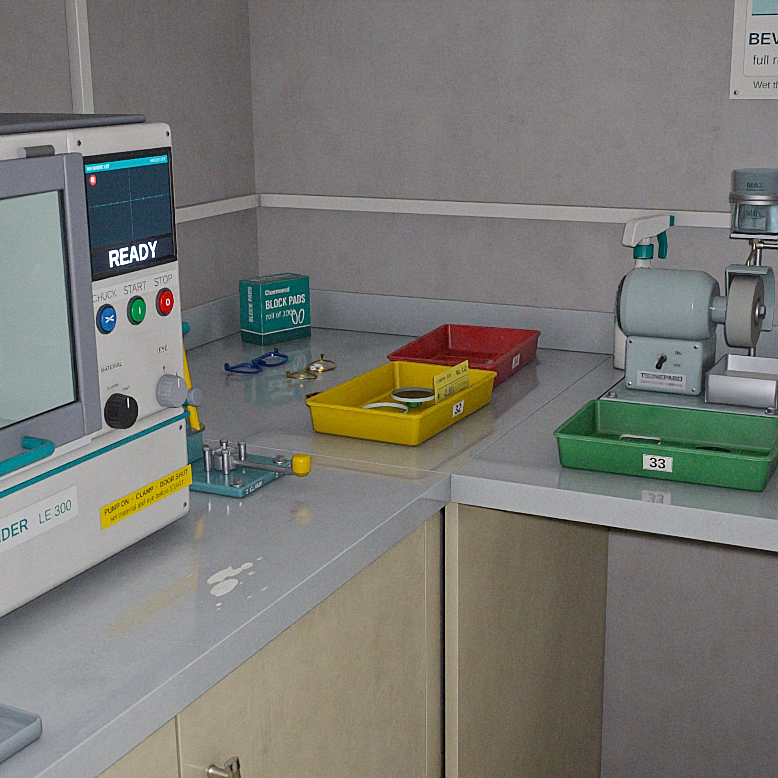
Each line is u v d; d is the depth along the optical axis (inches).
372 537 52.80
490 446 63.84
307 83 89.09
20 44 69.93
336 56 87.61
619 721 90.01
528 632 72.82
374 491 57.48
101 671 40.93
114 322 47.00
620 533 86.58
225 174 89.27
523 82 82.17
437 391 65.79
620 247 81.89
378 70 86.47
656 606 86.67
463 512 61.79
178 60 83.02
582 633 83.04
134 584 47.66
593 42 79.57
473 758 66.63
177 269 50.54
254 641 44.93
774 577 82.51
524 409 70.39
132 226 47.55
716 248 79.19
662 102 78.56
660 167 79.55
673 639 86.69
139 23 79.03
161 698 40.06
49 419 43.75
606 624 88.67
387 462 61.54
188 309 85.22
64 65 73.29
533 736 75.70
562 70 80.86
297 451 63.44
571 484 58.07
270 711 48.42
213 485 57.24
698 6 76.28
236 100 89.58
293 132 90.49
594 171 81.48
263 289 85.56
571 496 57.26
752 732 85.73
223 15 87.09
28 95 70.90
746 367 72.47
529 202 83.91
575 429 62.47
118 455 48.32
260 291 85.43
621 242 81.79
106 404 47.20
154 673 40.75
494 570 66.61
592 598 84.37
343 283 91.58
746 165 77.22
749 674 84.84
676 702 87.70
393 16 85.07
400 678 59.29
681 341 69.81
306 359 82.63
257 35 89.95
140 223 47.97
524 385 75.47
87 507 46.96
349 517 54.29
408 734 60.84
